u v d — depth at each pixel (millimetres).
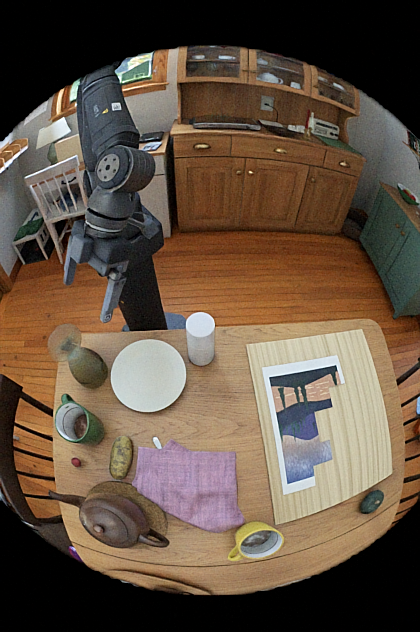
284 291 1656
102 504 319
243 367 593
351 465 453
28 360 1353
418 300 1315
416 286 1219
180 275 1706
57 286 1662
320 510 399
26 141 1023
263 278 1707
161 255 1802
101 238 339
